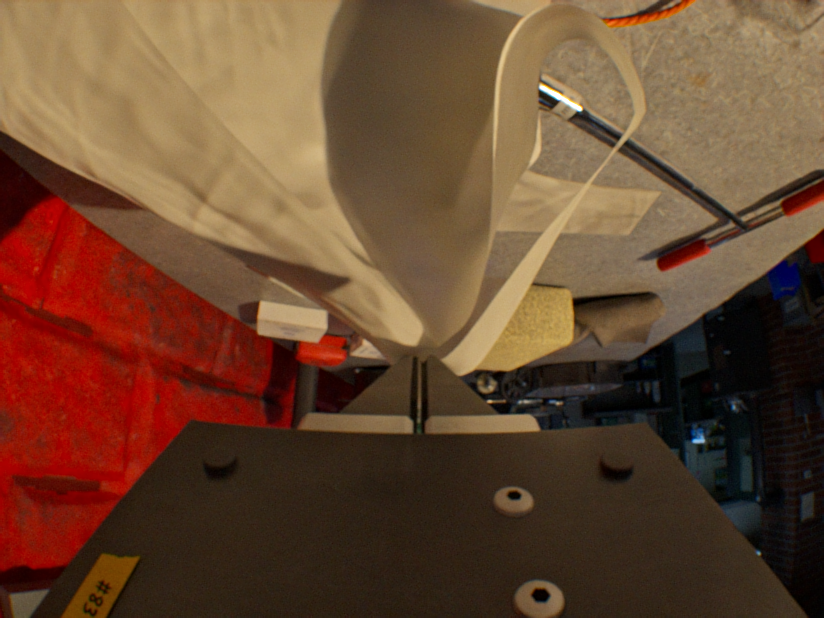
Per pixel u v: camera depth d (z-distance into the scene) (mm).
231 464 59
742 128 188
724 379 2892
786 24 121
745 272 369
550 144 219
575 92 173
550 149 223
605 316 420
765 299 2962
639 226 297
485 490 59
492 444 71
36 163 210
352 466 64
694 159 219
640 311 414
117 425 337
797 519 2163
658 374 4758
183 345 462
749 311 2903
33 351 244
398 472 63
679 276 383
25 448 218
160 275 424
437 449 70
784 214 239
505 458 67
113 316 346
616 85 175
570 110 174
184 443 65
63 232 287
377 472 63
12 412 212
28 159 204
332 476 61
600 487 58
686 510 50
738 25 130
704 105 178
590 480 60
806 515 2154
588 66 166
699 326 3822
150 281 408
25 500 206
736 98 169
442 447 70
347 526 51
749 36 133
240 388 611
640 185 248
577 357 746
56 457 251
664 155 219
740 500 4056
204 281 420
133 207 275
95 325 327
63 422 267
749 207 259
